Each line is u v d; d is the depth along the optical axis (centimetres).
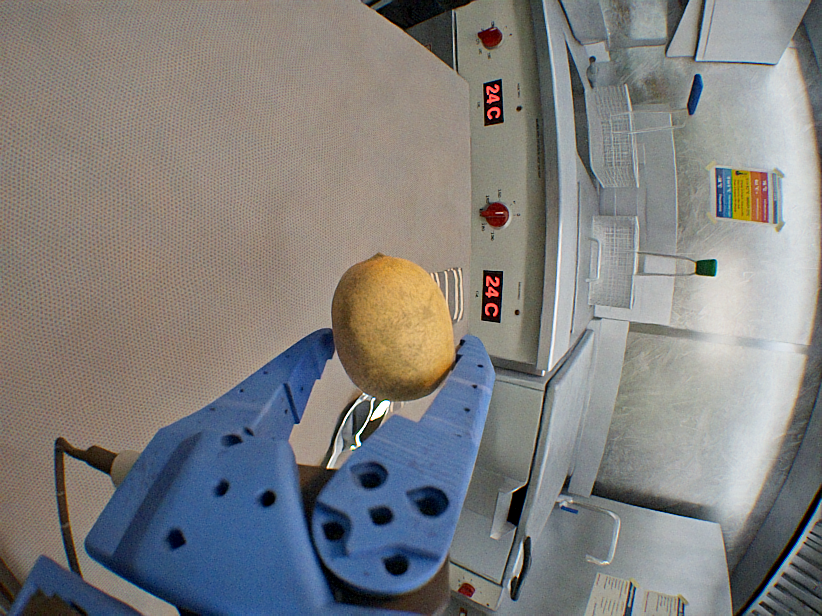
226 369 17.4
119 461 5.1
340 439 25.2
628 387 110.3
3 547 5.6
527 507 59.9
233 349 17.7
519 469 60.9
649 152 86.3
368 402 27.6
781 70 51.5
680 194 90.3
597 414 110.4
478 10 52.2
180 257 14.6
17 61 5.4
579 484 115.6
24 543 6.7
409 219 29.7
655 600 57.5
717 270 85.0
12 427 7.5
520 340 57.7
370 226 25.8
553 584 74.3
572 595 68.6
